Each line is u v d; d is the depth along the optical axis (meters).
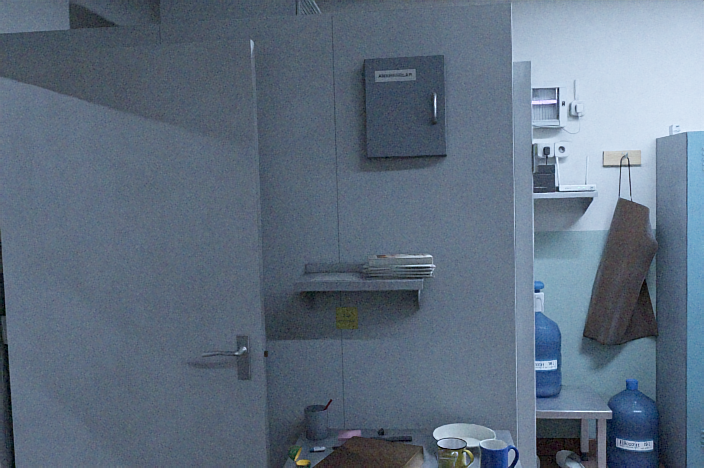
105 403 2.268
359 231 2.256
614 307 3.610
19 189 2.251
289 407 2.325
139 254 2.218
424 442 2.136
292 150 2.263
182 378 2.230
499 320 2.223
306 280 2.070
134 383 2.251
